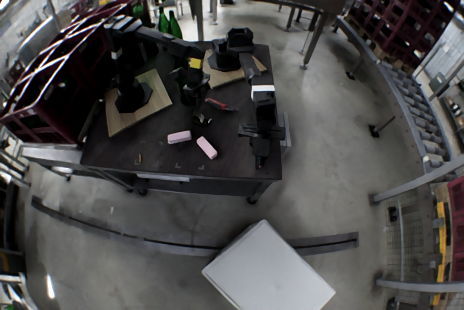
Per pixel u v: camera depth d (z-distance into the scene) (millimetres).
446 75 2357
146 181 1024
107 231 1039
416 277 981
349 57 2323
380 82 1460
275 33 2321
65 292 680
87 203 1096
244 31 541
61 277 738
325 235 1191
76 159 616
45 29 930
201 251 1085
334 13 1098
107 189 1174
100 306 745
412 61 1386
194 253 1074
